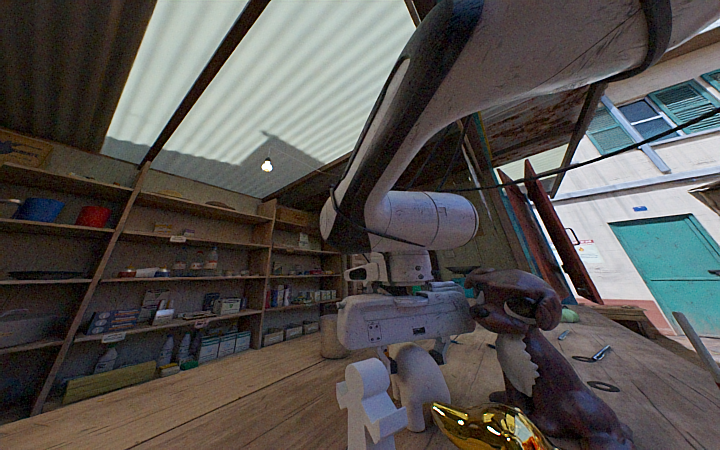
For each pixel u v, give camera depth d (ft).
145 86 3.428
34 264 3.663
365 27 2.963
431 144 5.634
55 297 3.725
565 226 12.013
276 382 1.129
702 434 0.698
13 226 3.242
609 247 10.776
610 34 0.295
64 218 4.067
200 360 4.356
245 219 6.359
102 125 4.051
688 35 0.310
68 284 3.872
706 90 10.550
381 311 0.918
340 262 8.375
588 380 1.058
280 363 1.372
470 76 0.349
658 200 10.312
